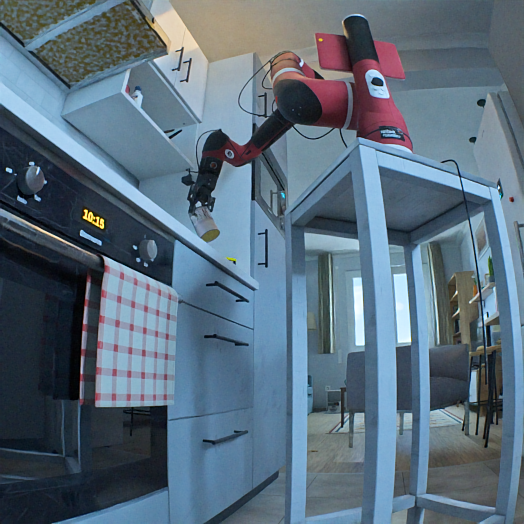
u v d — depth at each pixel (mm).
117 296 613
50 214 563
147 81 1515
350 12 2034
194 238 1018
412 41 2172
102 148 1567
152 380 677
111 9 991
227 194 1669
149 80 1509
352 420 2622
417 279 954
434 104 2820
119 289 621
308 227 895
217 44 2352
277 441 1617
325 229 908
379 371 511
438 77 2167
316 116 958
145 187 1835
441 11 1897
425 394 866
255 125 1738
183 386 916
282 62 1113
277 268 1859
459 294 4983
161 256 888
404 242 978
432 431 2865
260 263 1568
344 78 2289
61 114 1323
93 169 647
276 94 993
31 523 401
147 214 828
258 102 1825
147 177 1830
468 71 2058
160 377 707
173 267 939
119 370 593
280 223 2023
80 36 1082
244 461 1228
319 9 2034
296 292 836
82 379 551
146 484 700
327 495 1437
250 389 1359
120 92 1232
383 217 591
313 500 1378
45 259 546
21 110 477
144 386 650
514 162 1483
